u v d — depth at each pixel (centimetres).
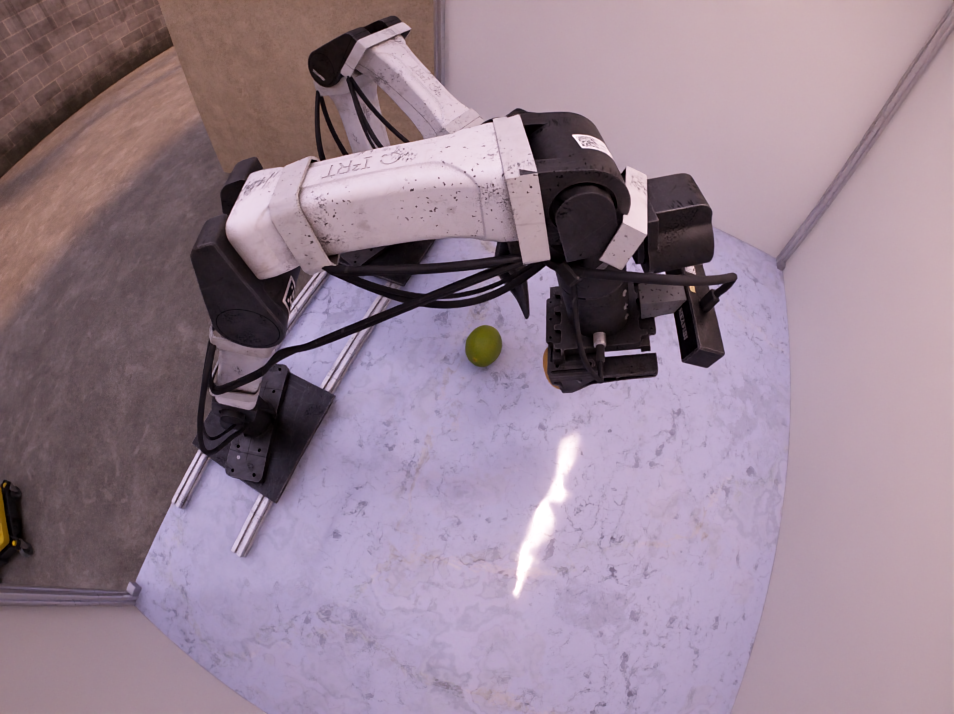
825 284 63.6
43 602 25.8
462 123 47.2
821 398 56.4
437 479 59.0
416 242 78.1
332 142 167.1
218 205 196.1
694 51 57.8
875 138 47.7
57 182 231.4
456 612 49.3
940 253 31.7
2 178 256.5
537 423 63.9
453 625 48.3
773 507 56.4
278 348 68.5
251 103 157.6
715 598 49.4
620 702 41.8
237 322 27.4
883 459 36.1
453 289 26.6
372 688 42.6
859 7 33.0
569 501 57.9
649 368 34.0
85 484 115.0
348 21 110.7
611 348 34.3
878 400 40.8
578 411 65.1
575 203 20.6
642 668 44.5
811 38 42.7
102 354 146.1
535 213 21.5
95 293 165.5
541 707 42.0
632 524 56.1
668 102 70.1
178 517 52.0
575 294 27.1
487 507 57.2
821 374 58.5
